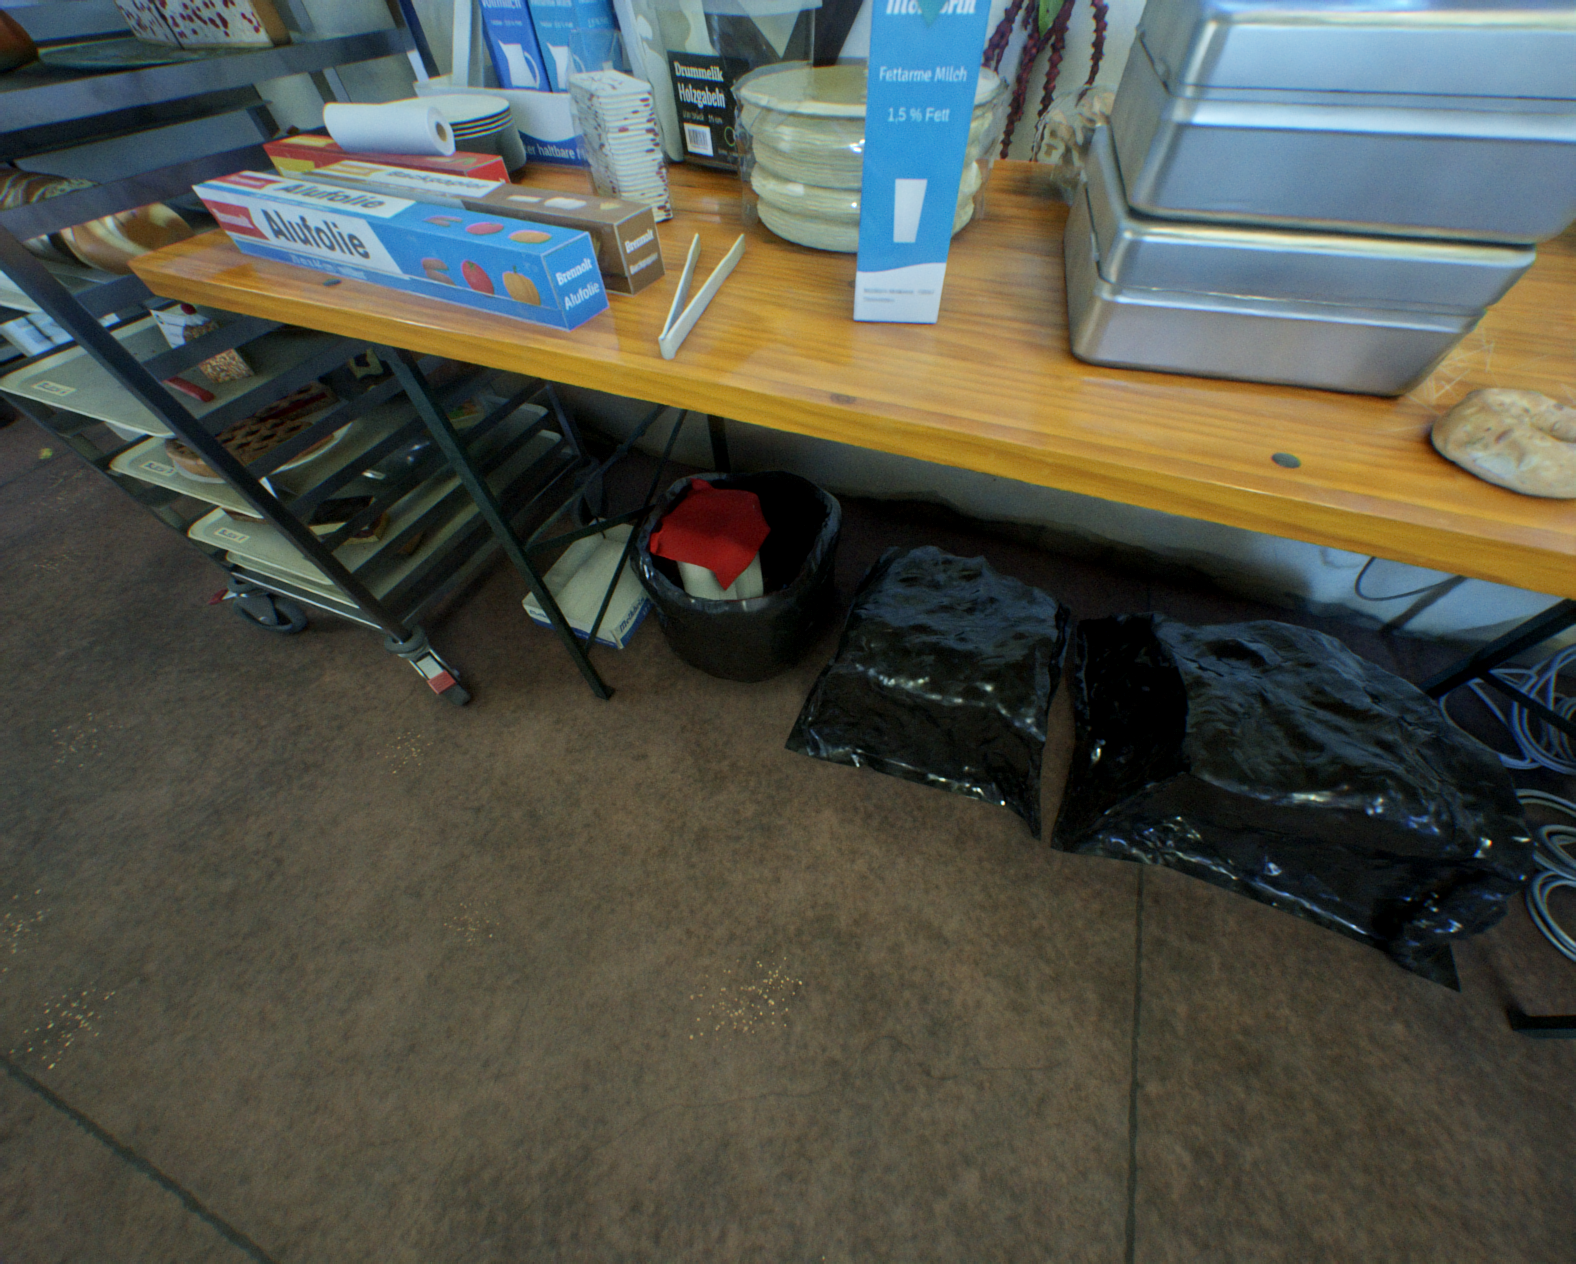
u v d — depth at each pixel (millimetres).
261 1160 726
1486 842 719
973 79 343
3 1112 758
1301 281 345
